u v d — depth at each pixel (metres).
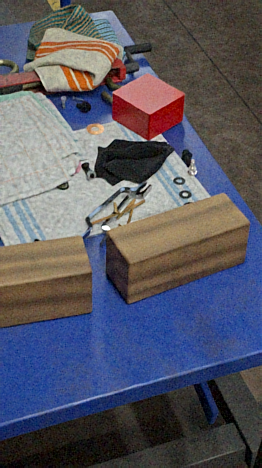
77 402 1.300
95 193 1.665
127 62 2.040
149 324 1.422
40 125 1.734
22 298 1.373
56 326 1.411
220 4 3.443
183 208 1.501
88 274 1.379
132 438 1.899
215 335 1.409
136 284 1.431
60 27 2.034
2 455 1.855
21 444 1.877
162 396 1.987
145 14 3.359
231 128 2.803
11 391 1.310
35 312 1.399
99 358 1.364
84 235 1.559
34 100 1.827
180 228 1.461
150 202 1.651
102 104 1.904
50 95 1.922
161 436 1.905
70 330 1.405
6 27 2.142
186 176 1.715
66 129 1.793
